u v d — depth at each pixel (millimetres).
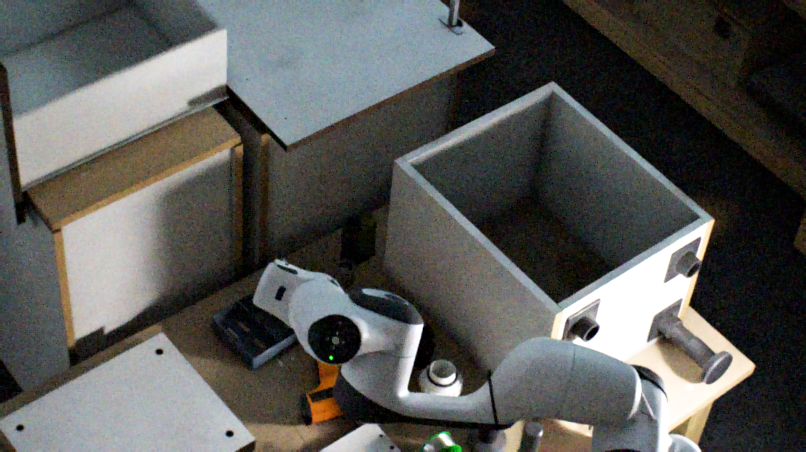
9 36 2881
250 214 3046
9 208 2680
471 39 3076
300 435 2797
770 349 3805
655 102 4406
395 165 2897
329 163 3087
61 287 2735
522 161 3176
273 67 2951
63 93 2849
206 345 2916
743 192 4188
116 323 2927
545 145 3180
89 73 2896
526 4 4651
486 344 2899
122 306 2909
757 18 4061
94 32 2980
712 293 3915
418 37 3061
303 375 2895
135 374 2802
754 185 4213
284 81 2926
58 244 2662
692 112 4394
